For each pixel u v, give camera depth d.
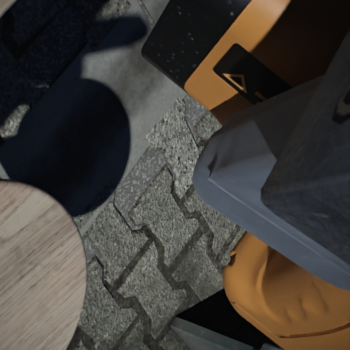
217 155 0.101
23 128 1.394
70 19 1.441
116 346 1.679
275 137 0.083
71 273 0.936
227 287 0.230
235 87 0.115
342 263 0.101
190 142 1.759
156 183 1.693
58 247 0.913
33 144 1.420
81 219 1.540
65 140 1.479
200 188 0.113
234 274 0.227
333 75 0.058
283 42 0.100
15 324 0.885
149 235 1.710
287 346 0.233
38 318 0.910
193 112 1.758
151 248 1.716
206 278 1.891
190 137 1.756
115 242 1.626
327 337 0.194
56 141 1.462
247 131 0.093
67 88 1.458
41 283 0.904
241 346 1.676
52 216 0.897
